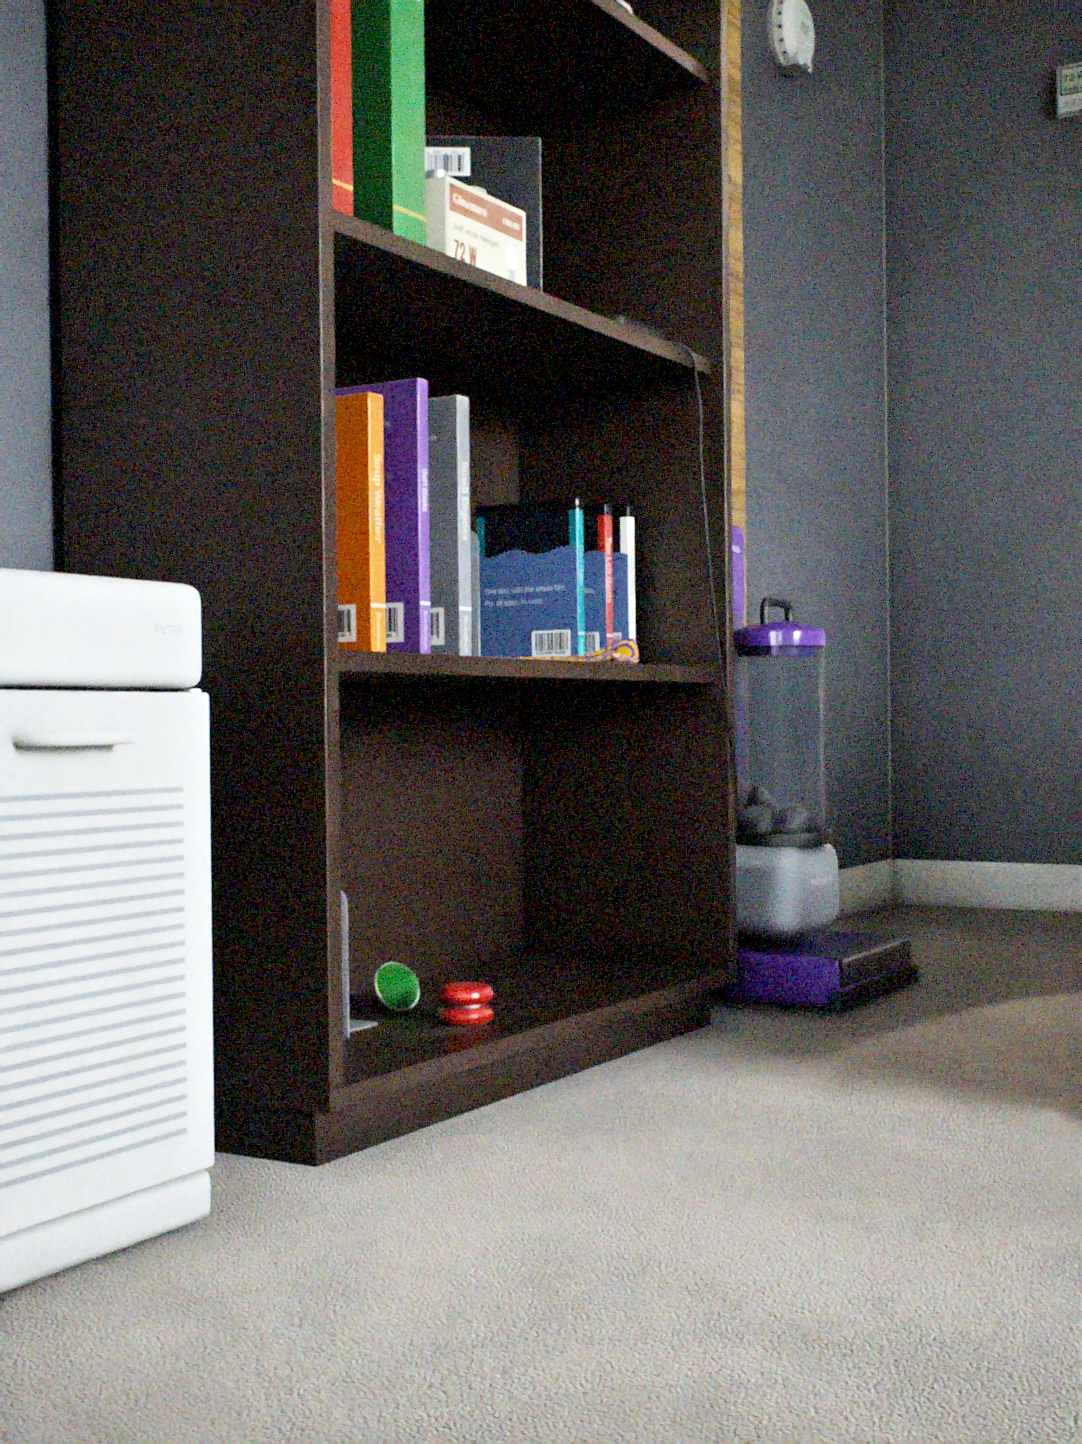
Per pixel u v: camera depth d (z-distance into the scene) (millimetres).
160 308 1462
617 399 2094
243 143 1414
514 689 2155
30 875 1101
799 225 3005
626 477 2089
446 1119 1567
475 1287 1103
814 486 3054
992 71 3252
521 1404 913
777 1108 1600
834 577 3133
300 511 1387
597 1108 1609
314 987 1384
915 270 3332
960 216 3286
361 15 1523
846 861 3173
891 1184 1335
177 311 1452
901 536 3351
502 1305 1068
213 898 1438
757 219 2851
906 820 3352
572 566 1955
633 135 2080
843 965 2097
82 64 1506
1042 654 3215
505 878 2133
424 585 1622
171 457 1457
